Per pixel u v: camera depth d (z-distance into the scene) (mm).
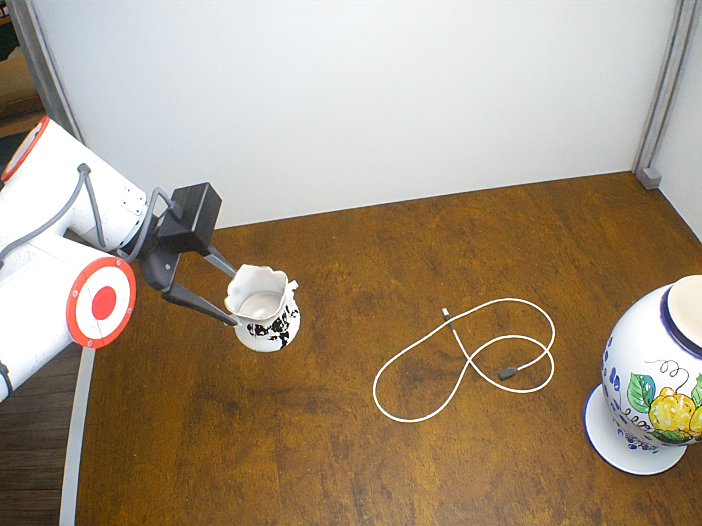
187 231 513
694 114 1048
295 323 719
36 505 1567
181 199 545
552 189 1242
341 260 1108
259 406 878
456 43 977
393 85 1020
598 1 950
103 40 842
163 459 809
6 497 1576
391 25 931
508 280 1051
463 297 1026
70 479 779
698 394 581
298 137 1065
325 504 757
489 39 981
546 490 753
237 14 865
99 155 1000
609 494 737
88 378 923
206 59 912
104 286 414
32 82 1573
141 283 1083
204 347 966
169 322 1009
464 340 957
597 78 1079
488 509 739
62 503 748
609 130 1185
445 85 1038
